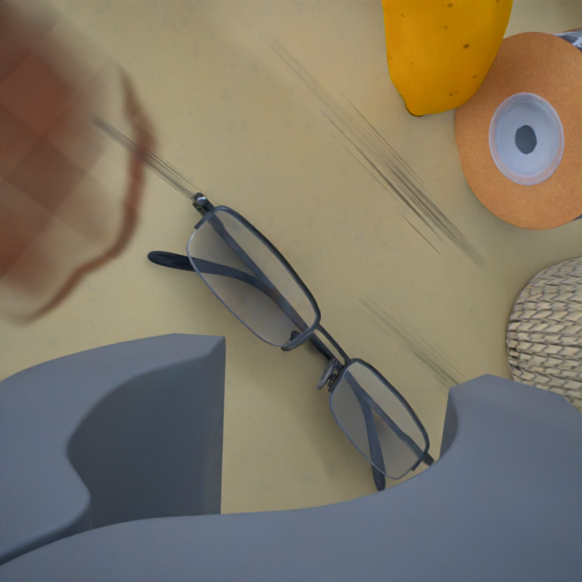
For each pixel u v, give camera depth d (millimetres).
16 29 177
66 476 65
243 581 52
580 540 60
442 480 69
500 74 226
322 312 226
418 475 69
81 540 56
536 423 92
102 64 188
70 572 52
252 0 211
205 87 204
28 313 180
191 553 55
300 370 222
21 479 64
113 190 190
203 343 124
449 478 69
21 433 73
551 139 216
